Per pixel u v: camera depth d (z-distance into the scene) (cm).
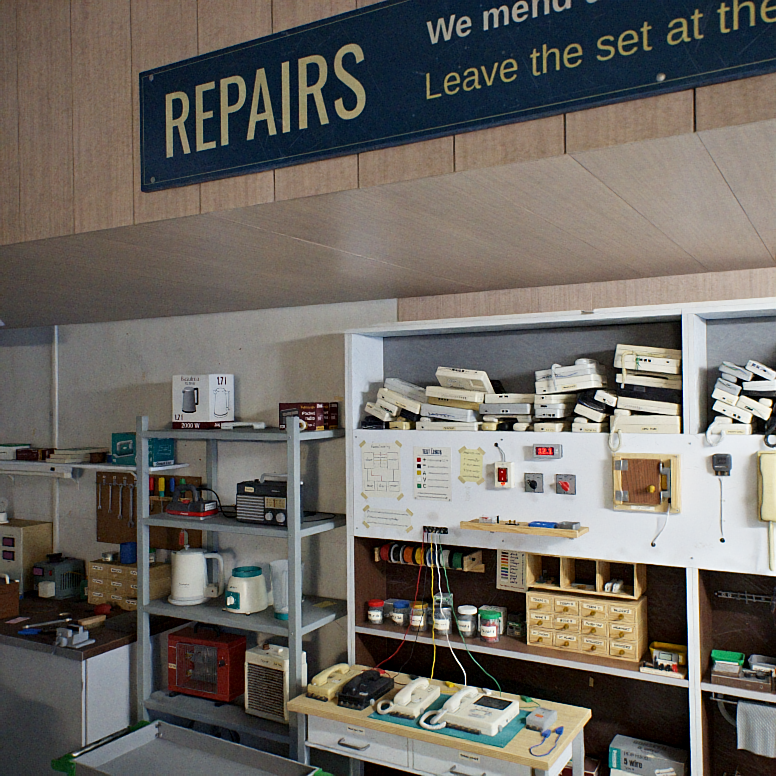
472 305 307.4
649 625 273.7
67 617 362.9
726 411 241.2
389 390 306.4
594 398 260.7
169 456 375.3
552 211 172.5
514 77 131.8
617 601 267.3
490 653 277.1
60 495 427.1
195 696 333.8
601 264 245.1
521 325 279.3
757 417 257.0
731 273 261.6
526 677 295.6
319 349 343.8
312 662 345.2
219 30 166.3
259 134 158.4
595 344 283.0
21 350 443.5
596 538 258.8
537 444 265.6
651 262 243.0
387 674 290.8
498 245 211.1
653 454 248.2
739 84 116.7
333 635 339.8
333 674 281.3
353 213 171.7
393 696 269.8
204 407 336.6
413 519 292.3
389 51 143.6
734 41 115.2
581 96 126.2
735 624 260.3
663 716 271.4
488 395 284.3
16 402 445.6
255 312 361.4
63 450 391.9
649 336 273.8
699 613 244.1
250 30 162.2
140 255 220.2
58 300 320.1
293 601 292.1
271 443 356.7
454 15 137.3
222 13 165.8
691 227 191.6
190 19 170.3
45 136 193.7
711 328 263.9
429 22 139.6
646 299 275.0
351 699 261.4
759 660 254.5
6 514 431.8
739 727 239.5
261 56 158.2
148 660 332.6
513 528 258.7
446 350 312.2
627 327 277.5
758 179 149.0
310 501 345.9
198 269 245.4
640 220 183.0
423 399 298.4
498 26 133.2
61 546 426.5
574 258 233.3
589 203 165.7
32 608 382.3
